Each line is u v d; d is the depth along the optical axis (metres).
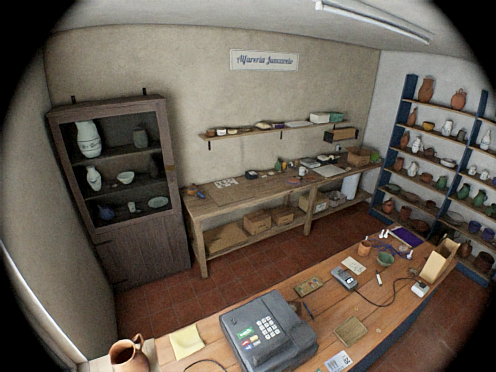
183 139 2.365
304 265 2.808
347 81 3.150
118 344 1.002
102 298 1.868
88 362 1.103
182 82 2.114
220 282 2.562
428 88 2.599
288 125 2.786
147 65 1.899
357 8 1.062
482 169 2.434
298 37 2.485
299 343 0.976
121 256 2.167
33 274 0.864
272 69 2.508
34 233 0.986
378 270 1.567
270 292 1.261
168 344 1.107
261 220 2.907
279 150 3.081
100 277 2.017
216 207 2.274
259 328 1.075
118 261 2.171
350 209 3.928
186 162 2.493
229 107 2.463
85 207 1.798
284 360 0.941
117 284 2.276
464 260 2.630
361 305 1.326
